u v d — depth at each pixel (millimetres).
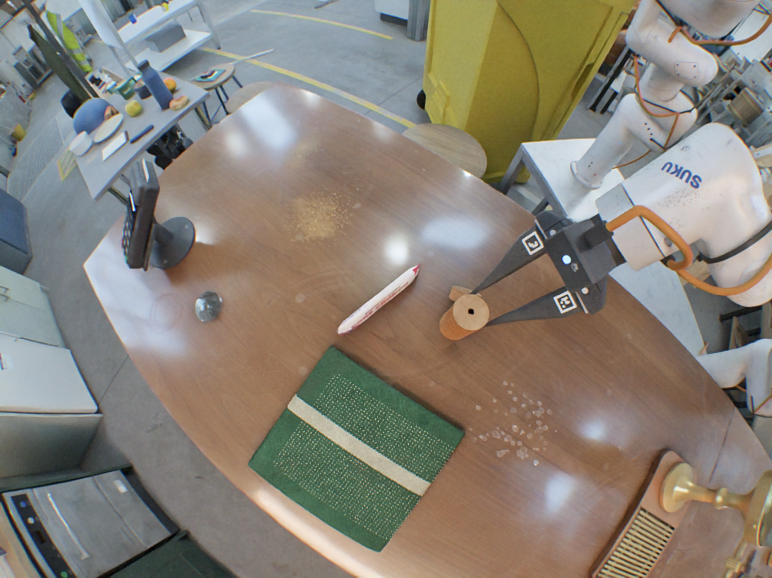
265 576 958
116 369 1214
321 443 351
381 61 2046
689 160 127
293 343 398
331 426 358
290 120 532
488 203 483
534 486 348
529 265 450
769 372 270
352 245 447
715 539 279
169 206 462
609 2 523
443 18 1037
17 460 521
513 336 414
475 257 450
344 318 412
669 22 5627
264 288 420
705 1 110
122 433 1110
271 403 371
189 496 1056
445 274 439
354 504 328
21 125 2009
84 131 805
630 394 390
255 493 330
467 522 331
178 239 428
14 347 703
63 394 900
